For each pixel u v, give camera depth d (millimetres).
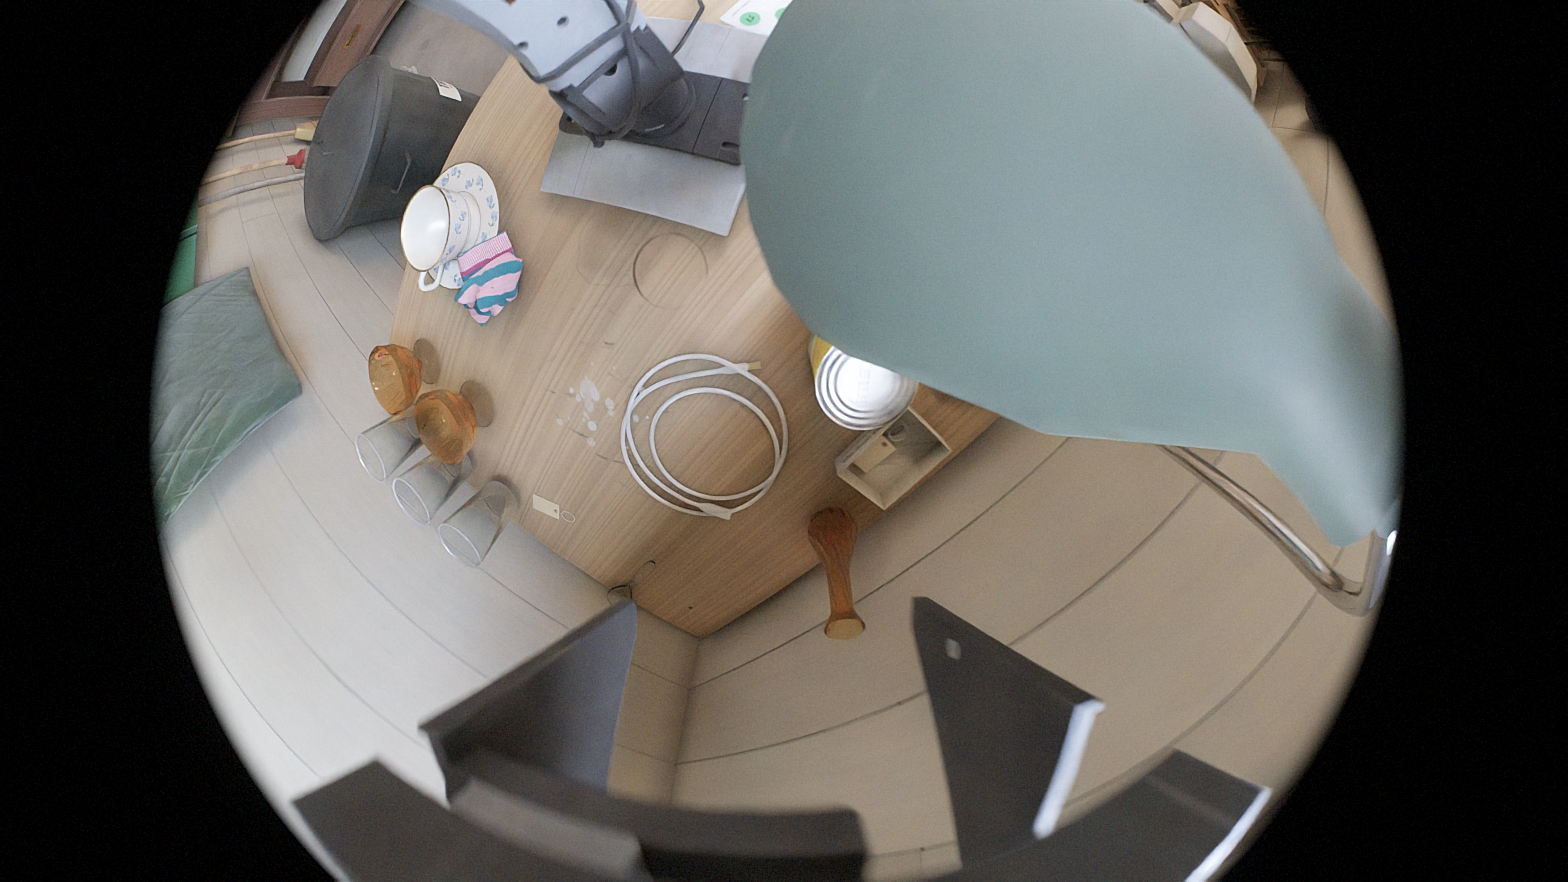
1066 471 283
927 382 93
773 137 61
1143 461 215
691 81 219
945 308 58
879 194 52
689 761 399
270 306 212
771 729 352
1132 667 138
